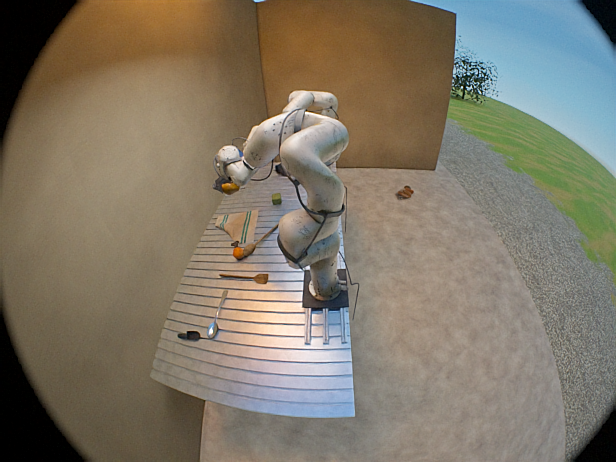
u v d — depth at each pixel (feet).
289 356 2.037
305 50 6.618
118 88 1.392
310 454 2.417
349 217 7.757
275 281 2.852
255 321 2.357
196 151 3.832
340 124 1.355
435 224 7.334
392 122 8.887
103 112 1.285
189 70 2.908
